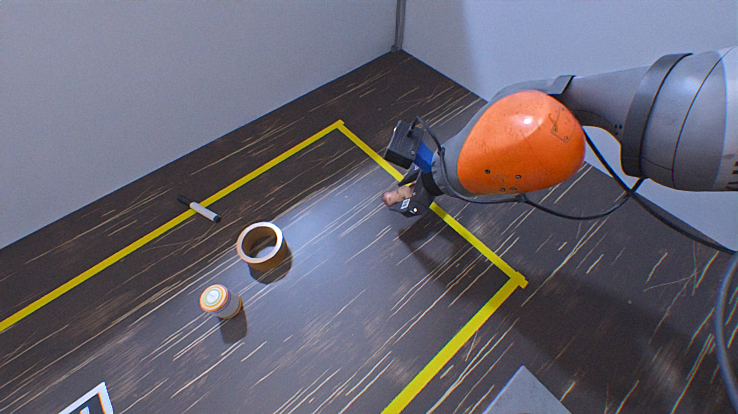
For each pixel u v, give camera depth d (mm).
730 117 239
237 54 737
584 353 542
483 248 656
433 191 515
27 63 515
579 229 677
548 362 535
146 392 521
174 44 638
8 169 593
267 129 870
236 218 709
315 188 752
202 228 696
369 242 669
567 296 597
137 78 634
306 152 819
